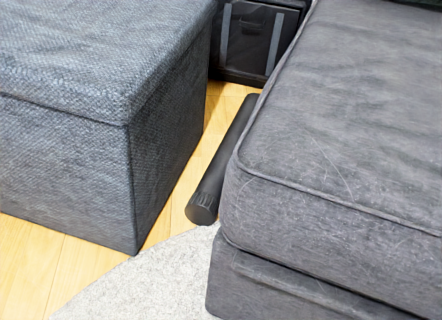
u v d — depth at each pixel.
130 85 0.509
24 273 0.713
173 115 0.719
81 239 0.770
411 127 0.473
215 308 0.639
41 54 0.535
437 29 0.664
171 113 0.706
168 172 0.790
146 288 0.700
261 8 0.970
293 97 0.500
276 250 0.467
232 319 0.640
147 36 0.590
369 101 0.505
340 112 0.484
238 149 0.442
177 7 0.667
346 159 0.428
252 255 0.521
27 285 0.698
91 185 0.638
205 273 0.730
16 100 0.565
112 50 0.554
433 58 0.598
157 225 0.807
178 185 0.886
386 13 0.695
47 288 0.697
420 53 0.606
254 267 0.508
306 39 0.627
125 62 0.538
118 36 0.582
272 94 0.517
